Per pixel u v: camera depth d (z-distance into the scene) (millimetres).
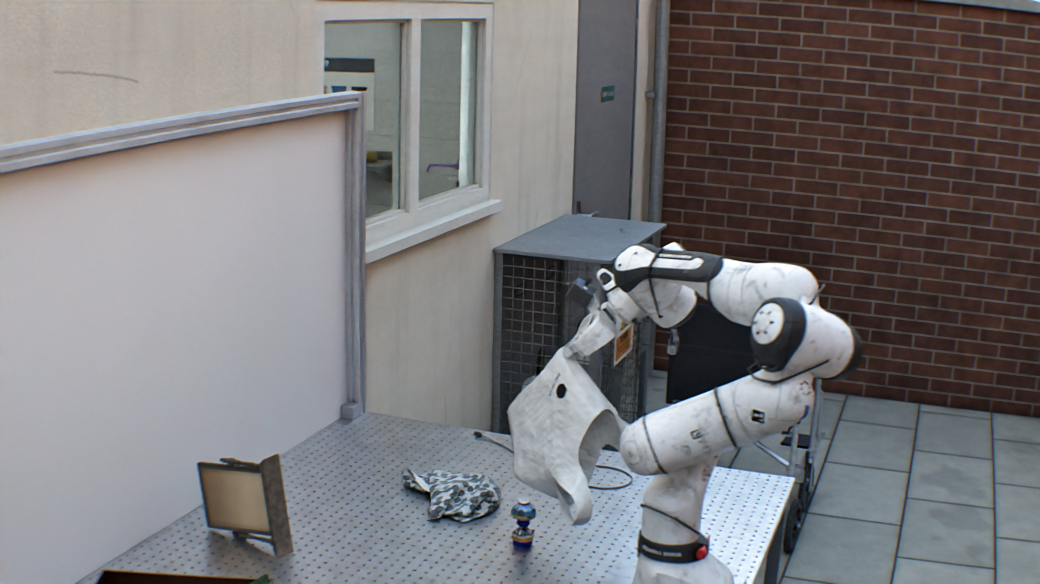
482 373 4271
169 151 2311
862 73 5671
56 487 2075
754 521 2548
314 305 2947
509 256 4378
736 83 5926
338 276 3048
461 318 4032
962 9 5403
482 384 4283
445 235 3830
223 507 2397
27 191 1929
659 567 2105
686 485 2100
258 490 2346
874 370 5974
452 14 3691
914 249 5763
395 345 3573
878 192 5772
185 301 2424
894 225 5777
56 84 2061
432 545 2409
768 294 1946
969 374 5783
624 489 2721
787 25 5760
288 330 2840
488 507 2577
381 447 2943
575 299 2321
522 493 2687
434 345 3845
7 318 1915
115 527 2257
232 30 2581
